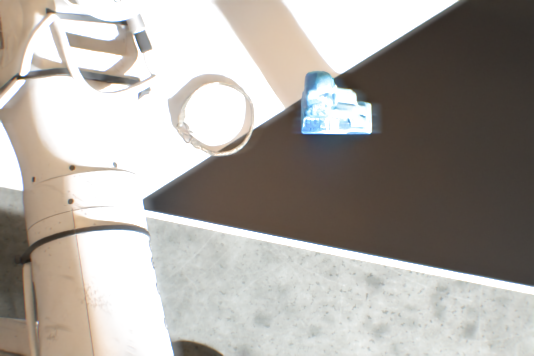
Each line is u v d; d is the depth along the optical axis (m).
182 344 1.590
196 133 0.846
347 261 1.622
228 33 0.868
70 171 0.638
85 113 0.650
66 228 0.628
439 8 0.874
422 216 0.830
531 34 0.868
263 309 1.603
